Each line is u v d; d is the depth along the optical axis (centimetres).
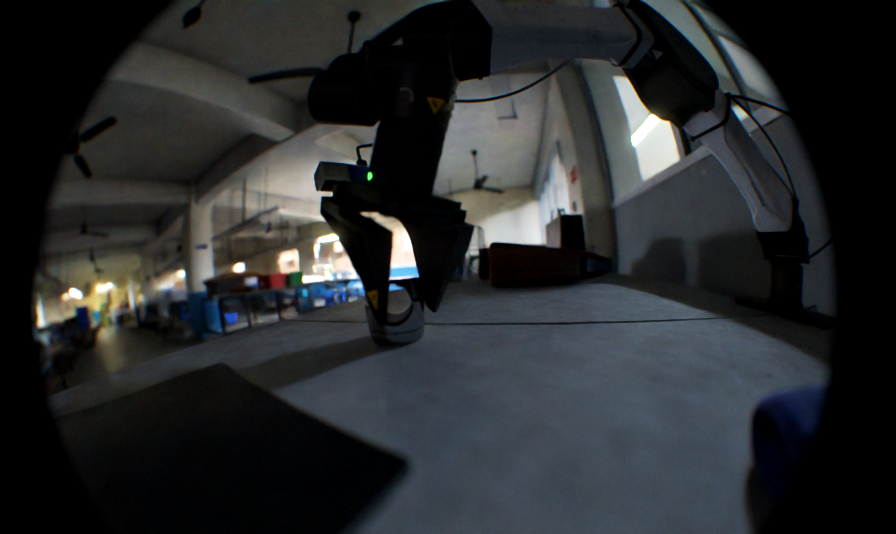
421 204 17.4
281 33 101.1
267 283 318.4
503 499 5.8
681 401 7.8
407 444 8.8
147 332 405.1
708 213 49.0
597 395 10.5
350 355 19.6
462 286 72.9
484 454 7.9
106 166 105.3
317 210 660.7
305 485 6.0
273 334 27.8
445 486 6.6
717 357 10.1
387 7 103.0
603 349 16.0
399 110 14.6
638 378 11.0
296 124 219.2
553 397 11.1
